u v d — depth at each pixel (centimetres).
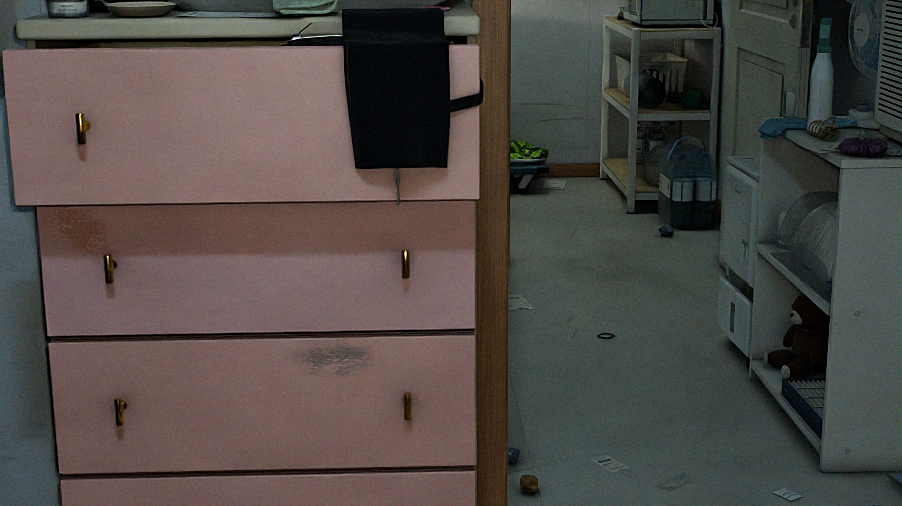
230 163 167.5
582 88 636.6
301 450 187.7
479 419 233.9
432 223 180.2
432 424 187.5
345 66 164.2
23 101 164.6
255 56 164.3
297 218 179.3
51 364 183.2
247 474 189.4
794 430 324.4
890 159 282.1
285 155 167.5
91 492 188.1
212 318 182.4
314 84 165.4
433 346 184.6
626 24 572.6
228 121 166.2
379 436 187.6
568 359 377.9
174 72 164.4
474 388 186.4
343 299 182.4
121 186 167.7
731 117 458.5
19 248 224.2
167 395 184.9
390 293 182.4
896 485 292.5
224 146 167.0
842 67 402.2
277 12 181.8
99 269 180.1
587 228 538.3
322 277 181.5
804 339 343.1
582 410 338.5
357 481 189.2
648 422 330.2
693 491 290.2
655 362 374.9
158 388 184.6
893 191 283.7
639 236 524.1
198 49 163.9
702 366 371.2
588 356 380.4
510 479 297.0
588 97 637.8
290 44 169.0
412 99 163.5
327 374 185.0
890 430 297.5
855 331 291.3
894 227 285.7
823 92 311.6
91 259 179.7
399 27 171.5
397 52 164.2
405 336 184.2
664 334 400.1
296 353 184.1
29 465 234.0
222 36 172.9
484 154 222.1
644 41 632.1
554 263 483.8
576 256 493.6
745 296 366.8
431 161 165.7
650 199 563.4
